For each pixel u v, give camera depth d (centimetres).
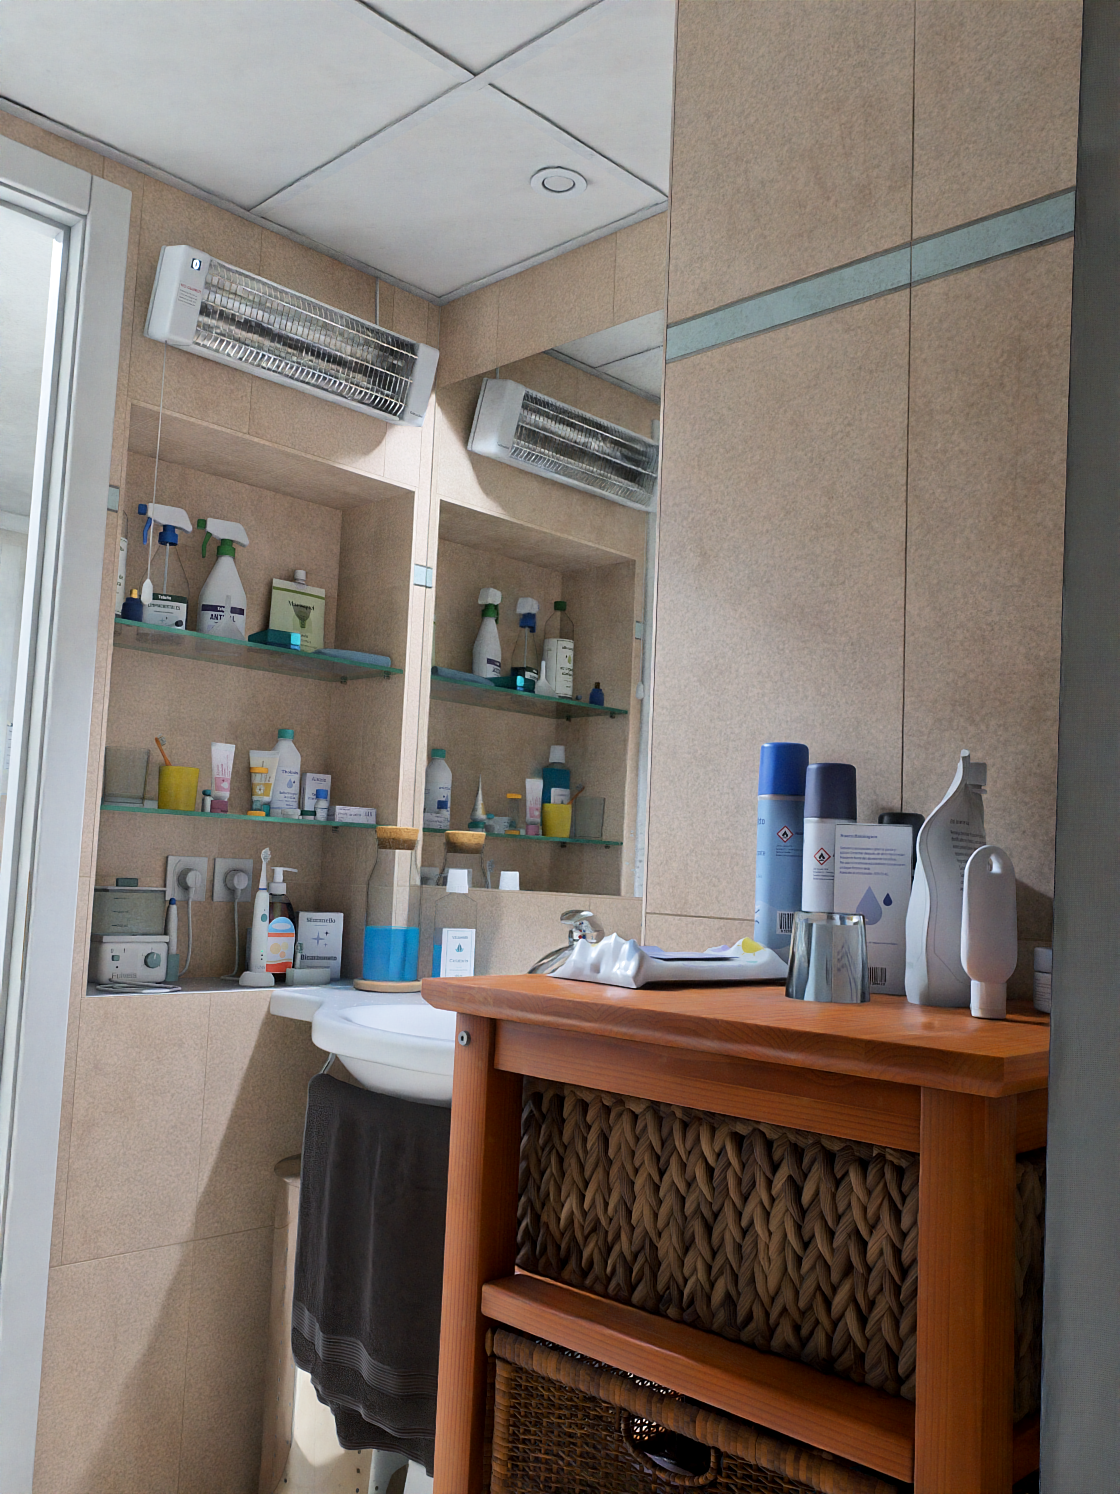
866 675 118.5
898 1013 89.1
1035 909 105.4
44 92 194.9
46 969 197.6
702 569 133.3
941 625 113.7
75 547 203.3
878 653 117.9
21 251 304.8
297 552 263.9
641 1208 92.3
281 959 240.3
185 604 234.2
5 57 186.6
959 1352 70.3
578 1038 92.7
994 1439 70.0
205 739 247.3
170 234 218.7
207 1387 216.1
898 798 115.0
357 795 258.9
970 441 113.5
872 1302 79.6
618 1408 87.5
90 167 208.8
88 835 204.7
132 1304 207.1
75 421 204.0
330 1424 203.0
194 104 196.4
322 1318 179.5
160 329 209.3
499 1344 95.5
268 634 231.6
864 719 118.2
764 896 116.9
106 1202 204.6
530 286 243.2
